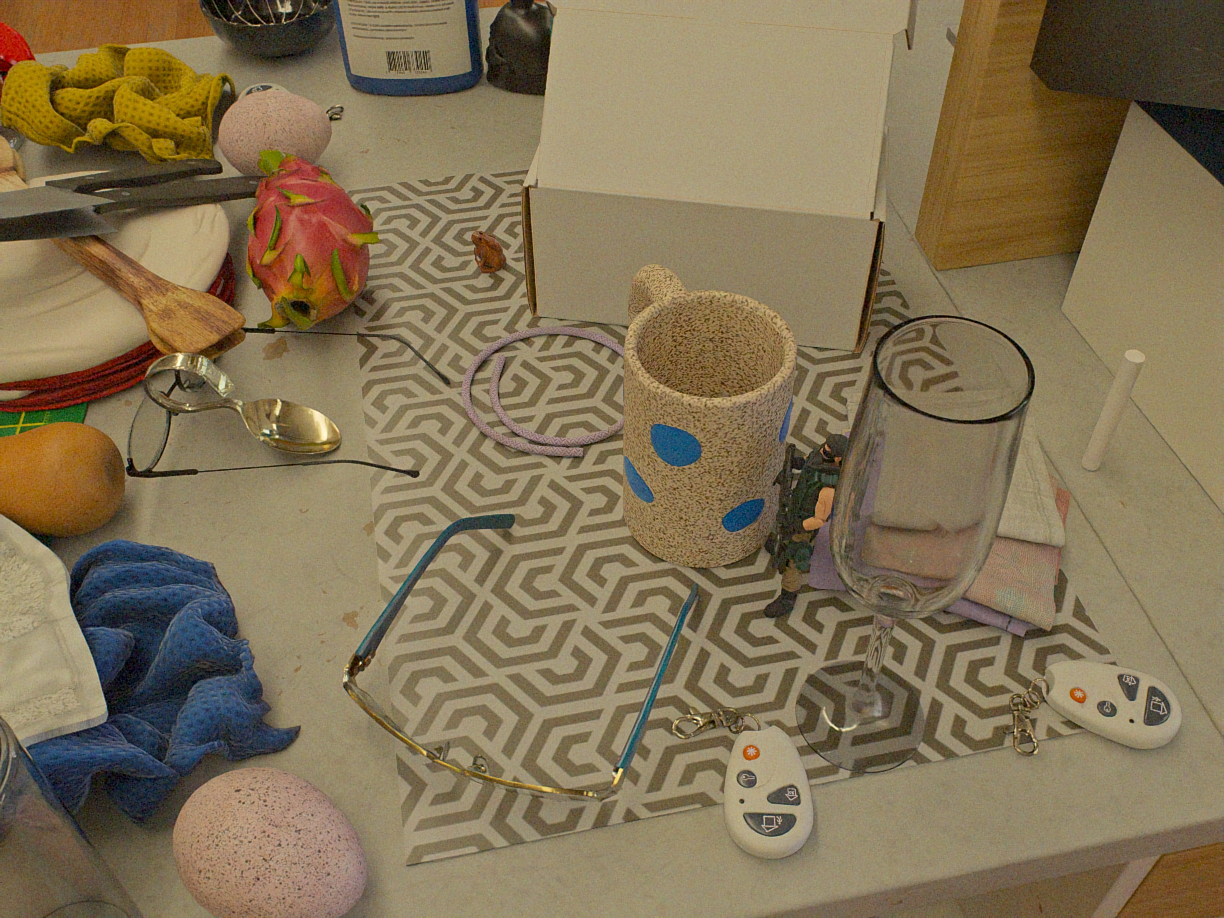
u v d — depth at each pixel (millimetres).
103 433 619
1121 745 542
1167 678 566
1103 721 536
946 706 554
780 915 495
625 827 517
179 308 654
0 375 661
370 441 671
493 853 509
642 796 524
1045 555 602
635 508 603
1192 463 650
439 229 804
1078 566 611
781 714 552
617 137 666
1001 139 708
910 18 652
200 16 2843
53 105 840
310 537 627
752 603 594
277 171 718
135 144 824
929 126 891
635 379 542
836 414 684
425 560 570
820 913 502
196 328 644
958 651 575
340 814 480
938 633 582
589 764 535
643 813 519
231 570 612
